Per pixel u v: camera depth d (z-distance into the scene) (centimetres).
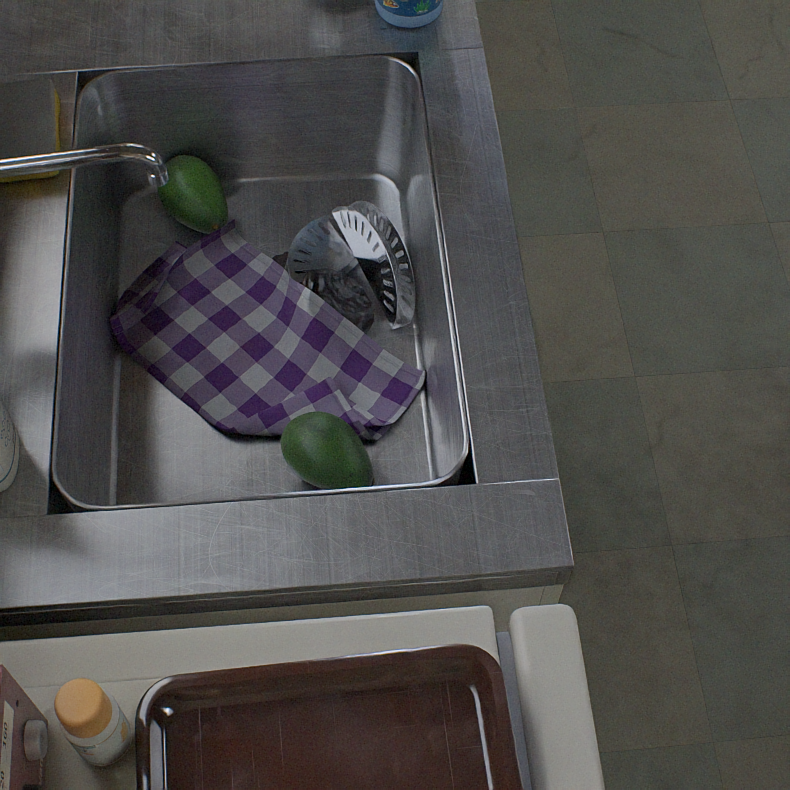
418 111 126.7
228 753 85.7
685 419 199.1
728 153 228.9
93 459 116.0
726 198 223.3
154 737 84.9
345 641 90.5
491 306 112.3
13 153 116.8
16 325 110.6
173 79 128.8
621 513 190.2
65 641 90.2
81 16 131.5
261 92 131.3
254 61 128.4
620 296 211.6
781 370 204.2
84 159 101.3
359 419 123.9
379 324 131.7
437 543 100.1
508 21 246.5
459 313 111.8
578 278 213.4
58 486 102.4
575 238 218.0
